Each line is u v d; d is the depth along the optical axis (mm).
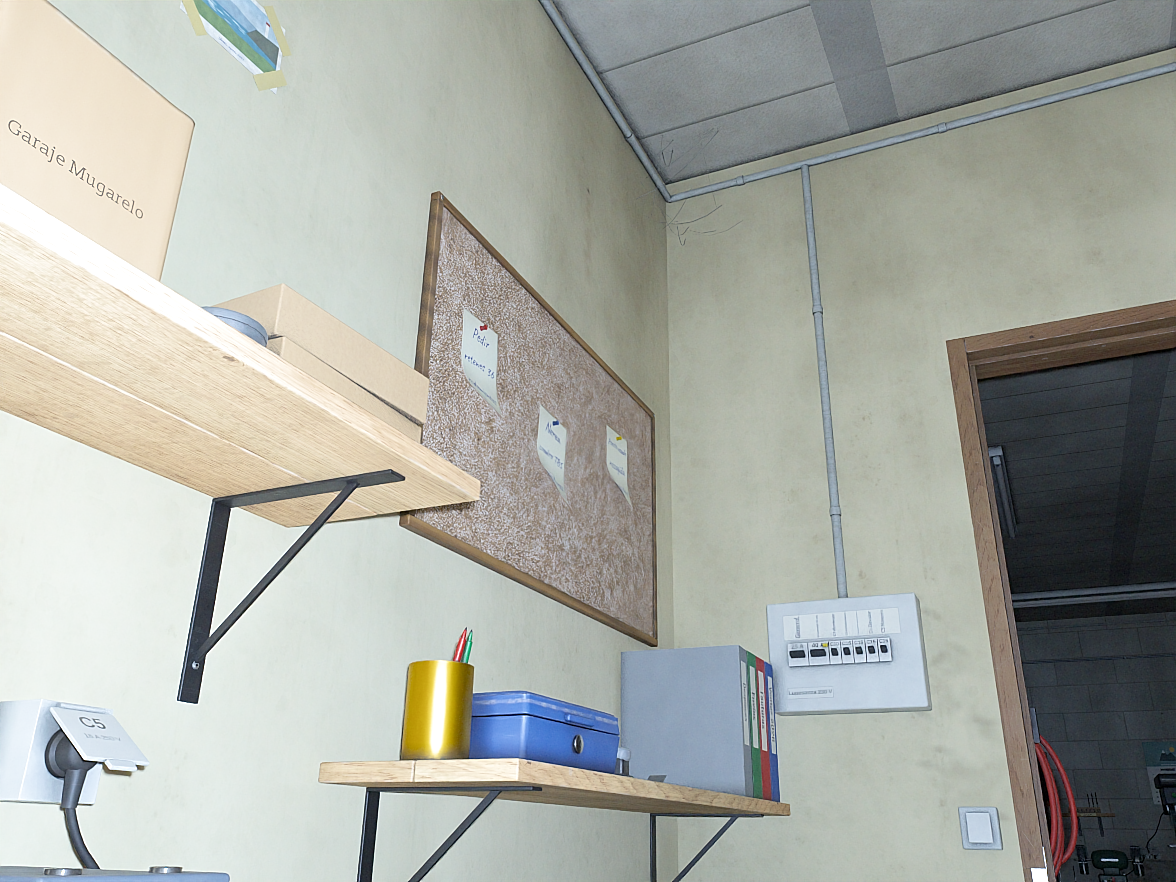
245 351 700
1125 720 7049
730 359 2352
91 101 700
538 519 1605
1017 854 1730
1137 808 6827
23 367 712
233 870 935
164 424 806
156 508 917
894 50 2179
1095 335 2028
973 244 2192
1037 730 1919
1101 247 2064
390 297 1333
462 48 1649
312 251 1192
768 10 2081
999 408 3931
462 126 1605
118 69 727
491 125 1706
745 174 2536
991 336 2096
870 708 1861
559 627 1648
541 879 1465
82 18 926
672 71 2250
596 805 1536
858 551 2049
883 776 1870
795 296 2339
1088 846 6868
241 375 718
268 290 832
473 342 1494
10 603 772
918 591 1967
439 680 1056
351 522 1181
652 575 2049
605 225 2158
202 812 912
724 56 2204
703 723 1732
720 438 2286
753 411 2275
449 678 1060
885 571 2010
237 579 997
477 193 1617
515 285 1661
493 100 1729
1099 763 7021
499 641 1459
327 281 1210
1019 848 1732
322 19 1287
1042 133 2219
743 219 2487
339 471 902
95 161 695
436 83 1546
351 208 1281
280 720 1022
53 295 616
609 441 1940
